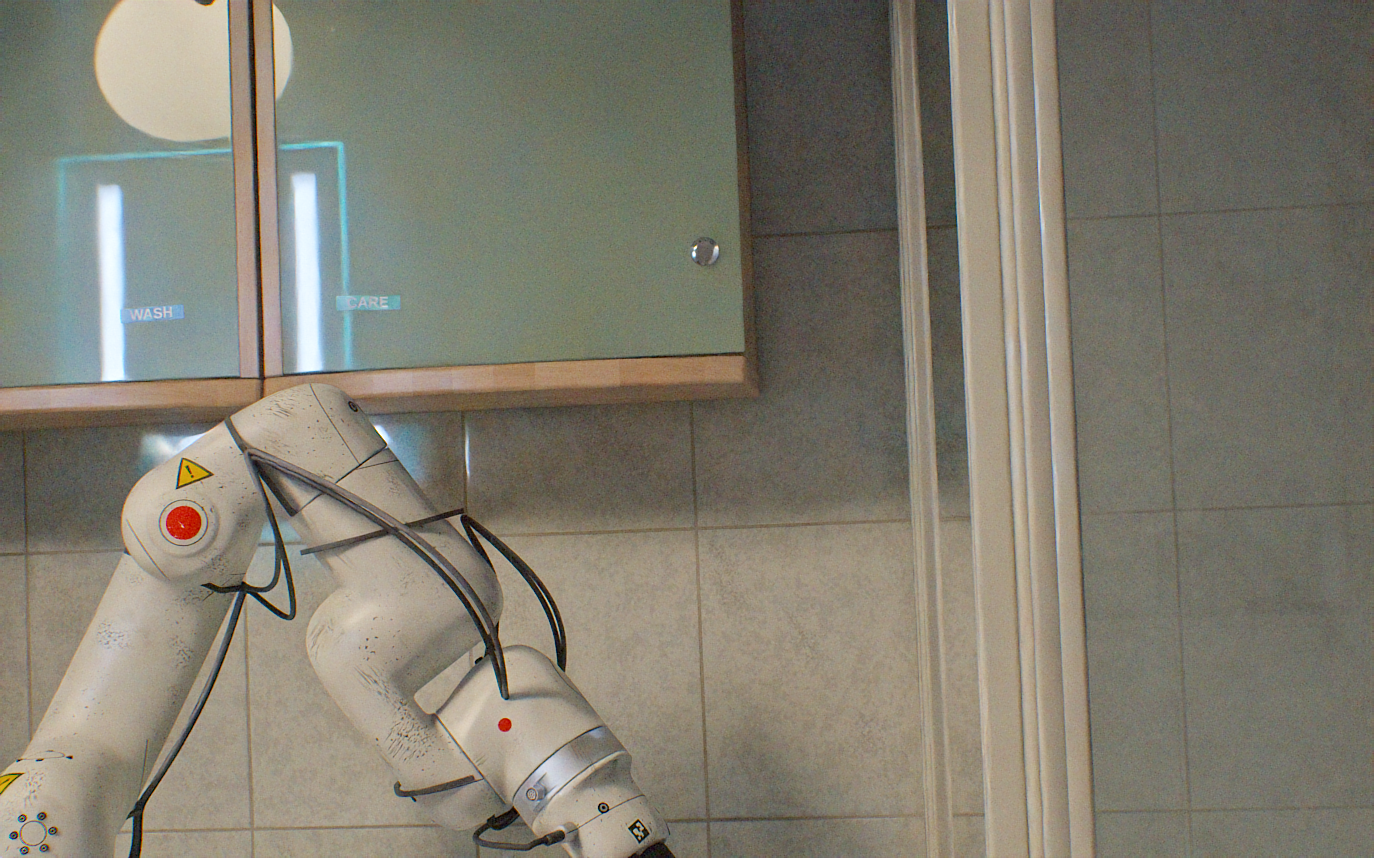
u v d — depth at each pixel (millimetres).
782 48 1411
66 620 1457
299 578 1437
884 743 1383
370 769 1426
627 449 1413
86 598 1456
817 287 1401
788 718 1391
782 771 1390
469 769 1016
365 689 1005
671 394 1308
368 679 1004
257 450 990
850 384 1396
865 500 1391
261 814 1434
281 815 1432
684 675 1402
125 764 1088
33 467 1465
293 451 1003
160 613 1104
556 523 1417
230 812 1436
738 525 1402
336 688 1013
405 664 1012
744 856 1391
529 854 1409
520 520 1420
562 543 1416
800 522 1396
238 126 1259
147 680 1104
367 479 1013
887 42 1402
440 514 1031
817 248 1402
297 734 1433
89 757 1030
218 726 1440
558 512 1417
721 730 1397
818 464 1396
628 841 996
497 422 1424
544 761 1013
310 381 1234
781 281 1404
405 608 1009
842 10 1407
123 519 994
